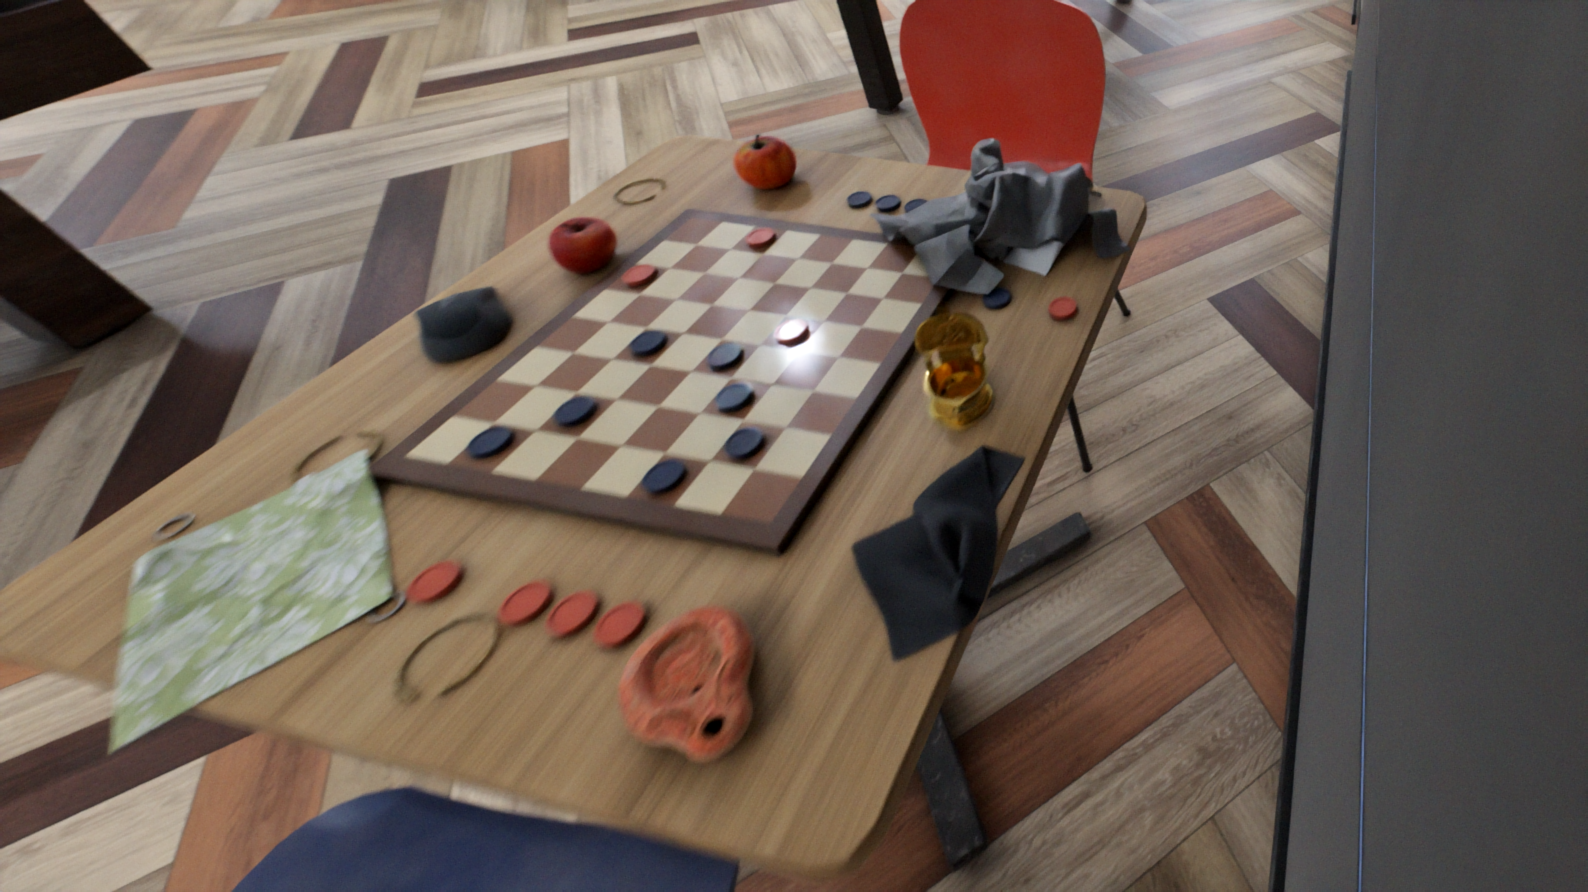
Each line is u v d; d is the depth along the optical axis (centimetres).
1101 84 143.6
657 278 84.7
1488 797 15.7
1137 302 190.9
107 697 116.0
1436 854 19.0
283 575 58.4
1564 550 13.6
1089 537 138.4
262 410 159.0
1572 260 15.2
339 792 107.2
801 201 98.8
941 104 150.0
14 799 105.8
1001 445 69.4
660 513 62.0
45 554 133.6
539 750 49.7
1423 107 40.9
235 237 203.6
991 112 150.6
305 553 59.8
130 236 203.0
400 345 77.5
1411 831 21.8
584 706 51.8
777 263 87.1
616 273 85.2
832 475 66.2
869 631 56.1
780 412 70.4
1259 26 332.8
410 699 51.7
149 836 102.9
